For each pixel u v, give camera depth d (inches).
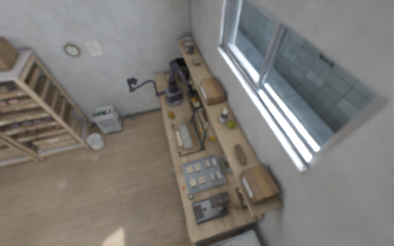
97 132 122.78
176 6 84.00
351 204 26.40
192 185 65.99
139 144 116.83
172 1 81.93
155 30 89.69
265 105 44.59
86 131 116.22
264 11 37.80
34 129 88.15
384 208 22.25
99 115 107.31
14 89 74.41
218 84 67.26
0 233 86.88
